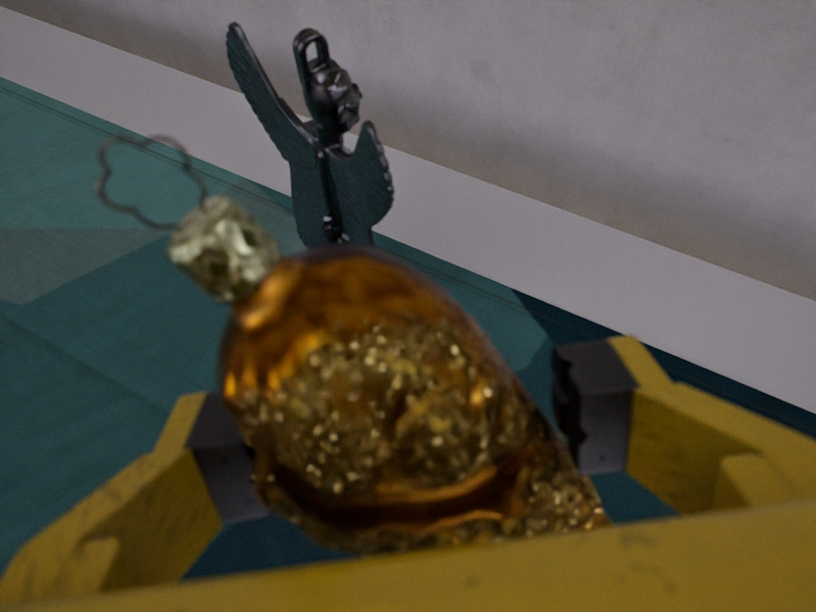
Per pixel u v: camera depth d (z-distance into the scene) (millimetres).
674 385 87
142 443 253
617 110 342
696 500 85
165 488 85
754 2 266
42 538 74
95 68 408
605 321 283
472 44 355
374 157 160
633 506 234
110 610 55
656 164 358
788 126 302
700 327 280
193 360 276
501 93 372
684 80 309
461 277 299
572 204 417
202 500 92
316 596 54
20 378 273
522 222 319
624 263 302
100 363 276
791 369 266
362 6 372
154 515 83
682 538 55
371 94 429
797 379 263
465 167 441
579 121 360
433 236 315
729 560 52
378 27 379
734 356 271
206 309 292
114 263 309
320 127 187
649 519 231
